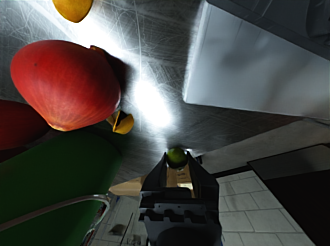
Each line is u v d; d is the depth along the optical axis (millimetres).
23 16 87
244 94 96
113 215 1907
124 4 77
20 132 110
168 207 81
